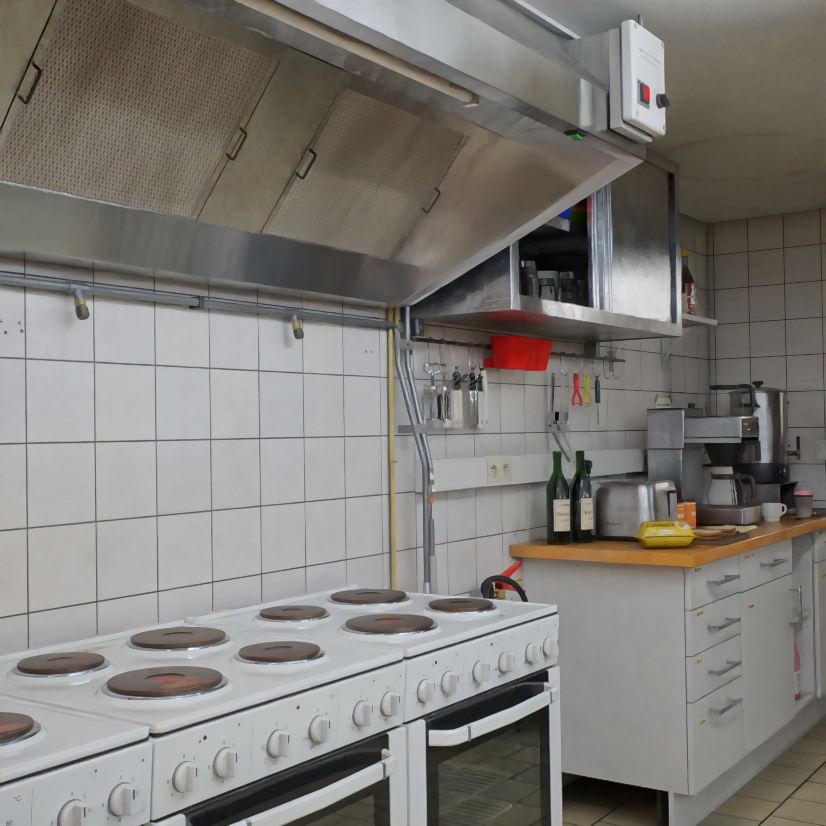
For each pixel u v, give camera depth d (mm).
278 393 2673
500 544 3522
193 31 1968
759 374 4978
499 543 3517
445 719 2117
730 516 4059
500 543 3522
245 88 2137
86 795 1428
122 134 2013
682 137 3597
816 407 4833
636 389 4424
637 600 3390
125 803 1461
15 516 2065
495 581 3274
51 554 2128
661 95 2465
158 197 2171
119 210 2115
